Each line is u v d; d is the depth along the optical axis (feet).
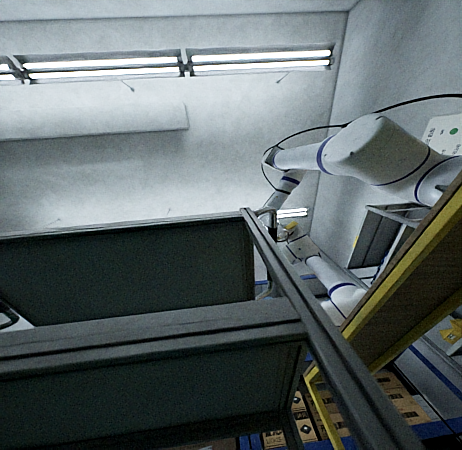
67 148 7.829
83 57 4.921
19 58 4.789
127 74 5.221
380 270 5.159
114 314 2.309
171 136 7.982
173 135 7.969
